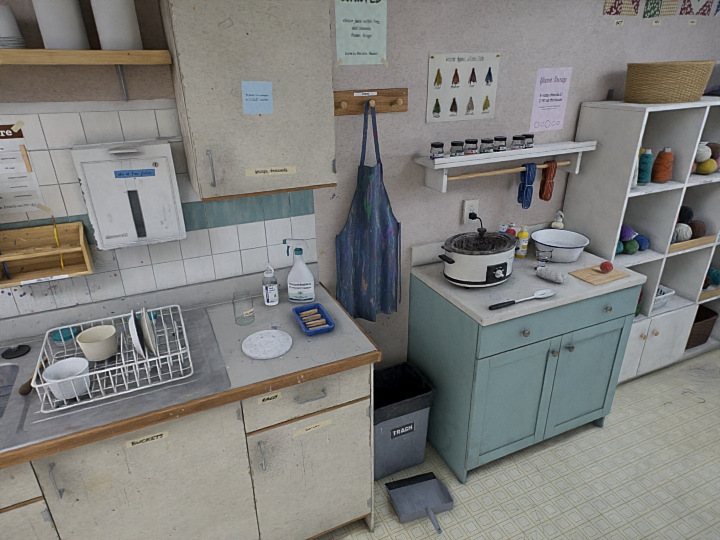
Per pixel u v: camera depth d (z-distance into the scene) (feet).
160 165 5.148
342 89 6.066
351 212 6.583
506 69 6.961
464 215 7.566
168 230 5.433
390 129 6.548
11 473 4.170
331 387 5.306
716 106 8.372
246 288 6.462
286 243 6.066
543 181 7.657
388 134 6.564
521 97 7.254
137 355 5.197
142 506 4.852
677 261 9.460
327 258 6.894
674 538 6.489
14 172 4.959
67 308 5.626
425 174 6.986
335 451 5.703
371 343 5.439
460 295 6.580
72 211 5.306
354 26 5.839
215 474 5.085
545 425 7.525
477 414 6.696
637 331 8.737
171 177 5.237
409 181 6.985
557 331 6.745
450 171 7.220
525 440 7.434
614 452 7.851
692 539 6.479
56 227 5.258
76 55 4.291
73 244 5.298
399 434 7.100
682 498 7.057
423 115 6.679
